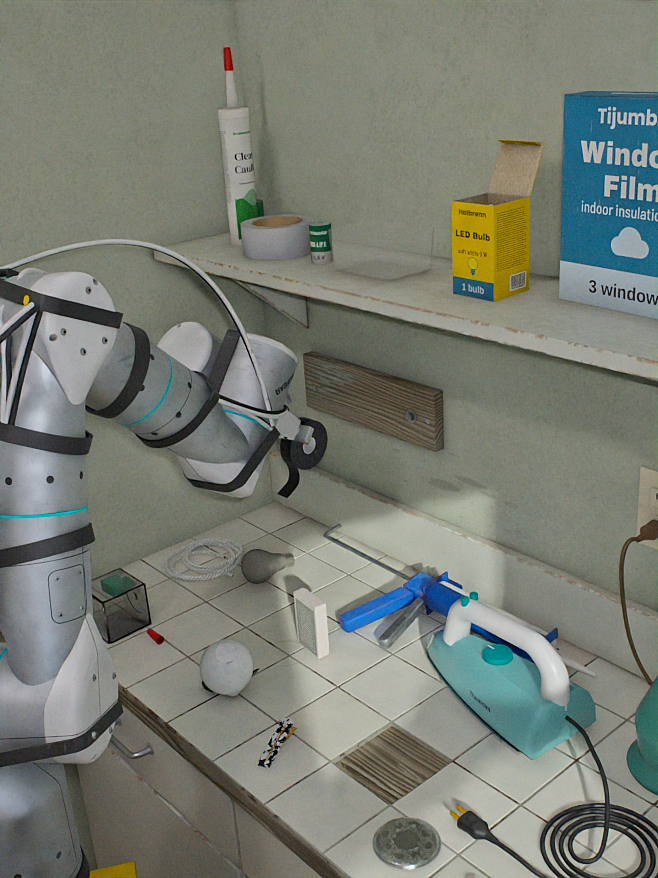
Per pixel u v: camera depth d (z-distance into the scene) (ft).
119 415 3.887
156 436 4.048
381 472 5.776
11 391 3.168
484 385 4.951
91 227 5.287
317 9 5.040
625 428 4.388
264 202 5.841
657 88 3.802
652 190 3.605
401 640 5.092
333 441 6.036
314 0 5.037
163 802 5.130
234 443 4.273
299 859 4.154
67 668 3.310
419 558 5.644
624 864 3.692
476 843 3.829
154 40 5.251
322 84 5.176
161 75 5.328
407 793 4.102
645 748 4.011
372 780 4.216
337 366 5.670
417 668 4.873
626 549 4.226
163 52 5.302
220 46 5.516
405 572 5.702
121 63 5.164
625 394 4.334
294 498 6.426
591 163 3.778
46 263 5.174
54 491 3.267
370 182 5.127
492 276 4.077
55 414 3.255
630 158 3.639
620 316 3.816
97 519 5.775
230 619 5.372
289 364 4.512
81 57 5.018
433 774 4.193
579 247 3.936
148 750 5.026
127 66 5.190
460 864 3.741
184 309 5.799
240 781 4.226
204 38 5.439
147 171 5.418
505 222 4.034
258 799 4.125
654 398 4.229
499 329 3.801
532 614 5.089
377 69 4.855
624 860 3.709
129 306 5.557
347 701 4.668
